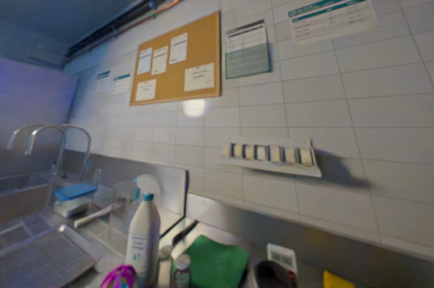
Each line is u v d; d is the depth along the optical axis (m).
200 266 0.413
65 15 1.676
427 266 0.341
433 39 0.432
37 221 0.634
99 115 1.305
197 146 0.740
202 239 0.512
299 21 0.631
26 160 1.313
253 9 0.765
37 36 1.958
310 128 0.528
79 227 0.595
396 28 0.477
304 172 0.414
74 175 1.223
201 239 0.512
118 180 0.945
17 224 0.614
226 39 0.806
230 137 0.659
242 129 0.648
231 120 0.683
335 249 0.417
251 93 0.666
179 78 0.902
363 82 0.486
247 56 0.705
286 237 0.475
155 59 1.068
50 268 0.419
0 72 1.246
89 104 1.455
